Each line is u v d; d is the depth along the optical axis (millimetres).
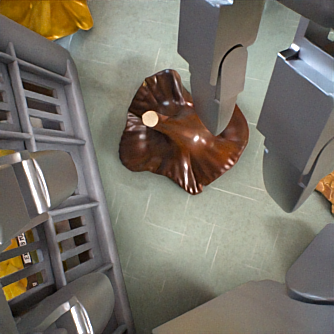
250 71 257
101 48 285
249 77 257
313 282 57
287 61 123
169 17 270
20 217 116
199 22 155
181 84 258
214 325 53
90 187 265
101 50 285
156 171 270
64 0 273
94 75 287
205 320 55
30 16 262
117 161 285
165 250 278
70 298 146
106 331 248
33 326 131
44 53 241
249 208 260
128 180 283
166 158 263
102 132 287
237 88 180
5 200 109
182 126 244
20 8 257
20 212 117
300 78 120
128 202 284
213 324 53
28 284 249
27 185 138
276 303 54
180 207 273
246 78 258
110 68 284
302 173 148
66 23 280
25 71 228
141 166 269
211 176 255
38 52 235
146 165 268
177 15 269
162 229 278
